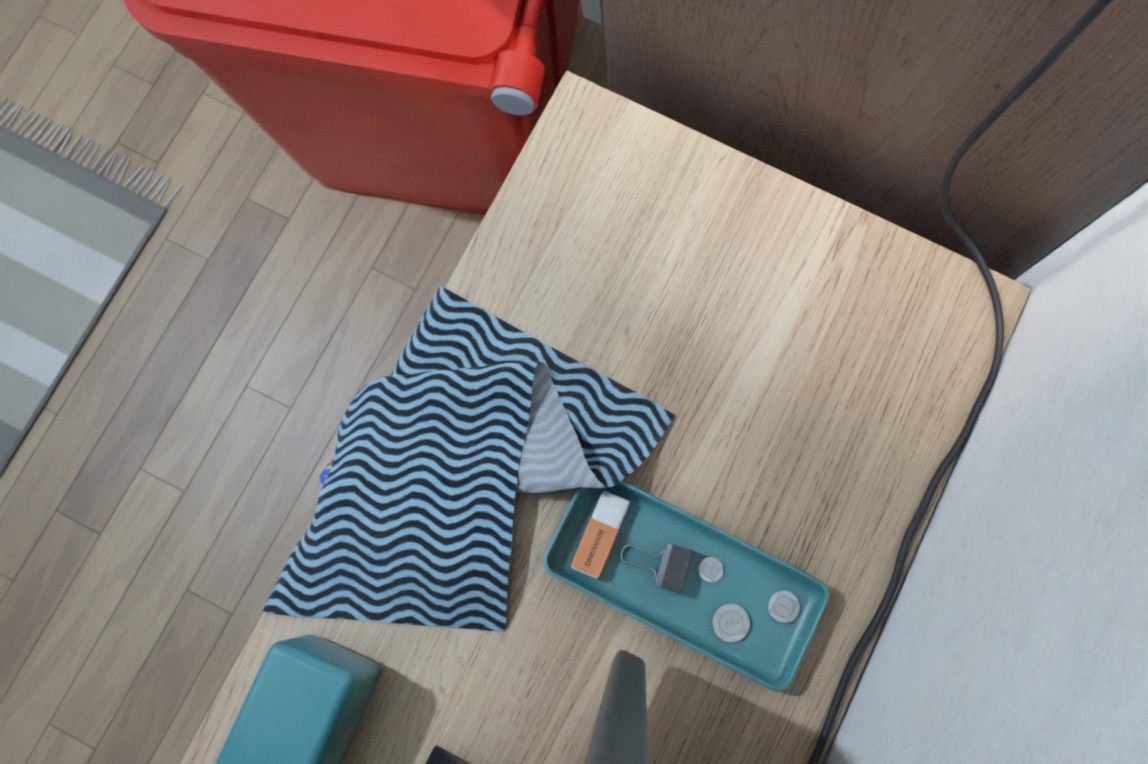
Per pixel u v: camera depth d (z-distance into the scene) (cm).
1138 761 30.4
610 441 66.6
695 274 69.2
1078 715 35.2
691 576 65.0
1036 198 63.5
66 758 110.3
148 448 116.9
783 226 69.9
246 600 113.6
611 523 64.4
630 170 70.6
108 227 121.3
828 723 63.1
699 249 69.5
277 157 123.8
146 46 126.6
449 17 80.2
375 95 88.8
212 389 118.2
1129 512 38.9
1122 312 50.2
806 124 68.8
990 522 54.5
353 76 84.4
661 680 64.1
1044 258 70.7
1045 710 37.8
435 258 121.4
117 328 119.6
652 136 71.1
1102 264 57.1
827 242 69.7
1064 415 51.2
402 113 92.1
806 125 68.9
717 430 67.1
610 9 66.8
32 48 126.4
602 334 68.3
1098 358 50.4
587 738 36.6
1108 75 49.3
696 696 63.9
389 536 63.8
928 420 67.4
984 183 64.8
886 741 53.9
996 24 49.7
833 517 66.1
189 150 123.9
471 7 80.4
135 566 114.3
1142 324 46.9
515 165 70.6
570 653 64.3
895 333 68.5
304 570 64.5
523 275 69.1
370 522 64.0
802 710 63.8
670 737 63.4
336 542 64.1
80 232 121.2
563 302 68.8
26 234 121.1
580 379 67.6
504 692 63.9
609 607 64.9
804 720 63.6
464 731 63.4
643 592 64.8
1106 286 54.6
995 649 45.3
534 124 105.0
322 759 57.2
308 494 115.9
